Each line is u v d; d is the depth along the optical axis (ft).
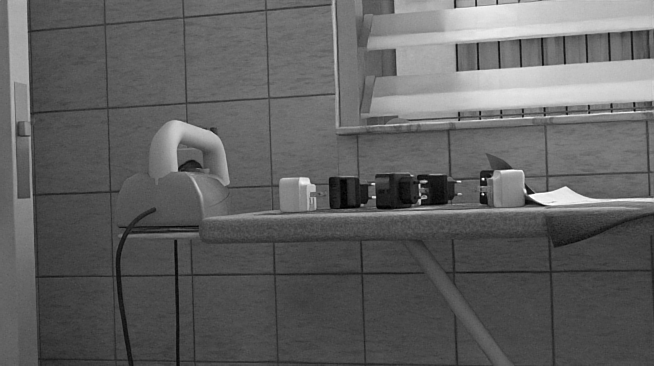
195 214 2.782
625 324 3.578
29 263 2.977
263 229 2.555
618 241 3.585
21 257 2.929
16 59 2.942
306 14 3.914
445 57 13.495
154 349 4.094
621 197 3.582
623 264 3.580
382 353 3.827
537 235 2.375
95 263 4.170
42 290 4.240
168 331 4.077
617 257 3.586
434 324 3.771
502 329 3.700
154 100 4.096
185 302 4.057
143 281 4.109
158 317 4.090
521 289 3.681
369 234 2.480
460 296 2.910
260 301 3.965
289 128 3.933
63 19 4.214
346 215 2.518
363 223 2.482
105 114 4.158
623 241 3.580
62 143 4.214
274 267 3.956
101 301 4.162
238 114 3.993
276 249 3.947
